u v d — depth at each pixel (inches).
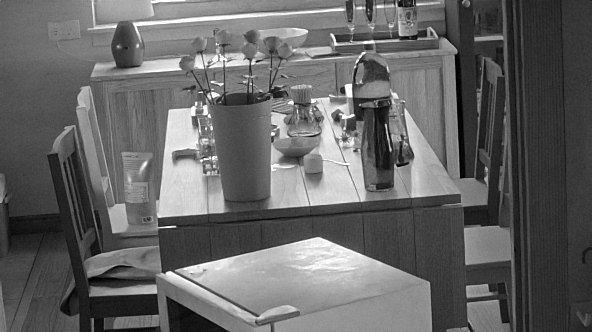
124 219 221.54
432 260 179.30
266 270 141.12
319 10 278.61
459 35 264.32
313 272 139.61
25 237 281.57
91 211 200.14
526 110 101.35
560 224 103.28
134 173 216.24
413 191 181.30
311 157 194.58
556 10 99.91
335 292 133.64
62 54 277.09
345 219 177.51
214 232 176.91
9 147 280.39
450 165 268.80
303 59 263.53
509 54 102.16
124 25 266.38
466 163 269.23
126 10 262.50
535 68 100.71
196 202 182.87
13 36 275.77
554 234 103.42
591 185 103.53
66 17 275.60
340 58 262.80
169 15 281.02
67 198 184.66
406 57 263.46
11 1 274.30
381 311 132.48
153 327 204.47
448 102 266.20
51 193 282.85
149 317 233.48
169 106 263.69
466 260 192.04
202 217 177.72
